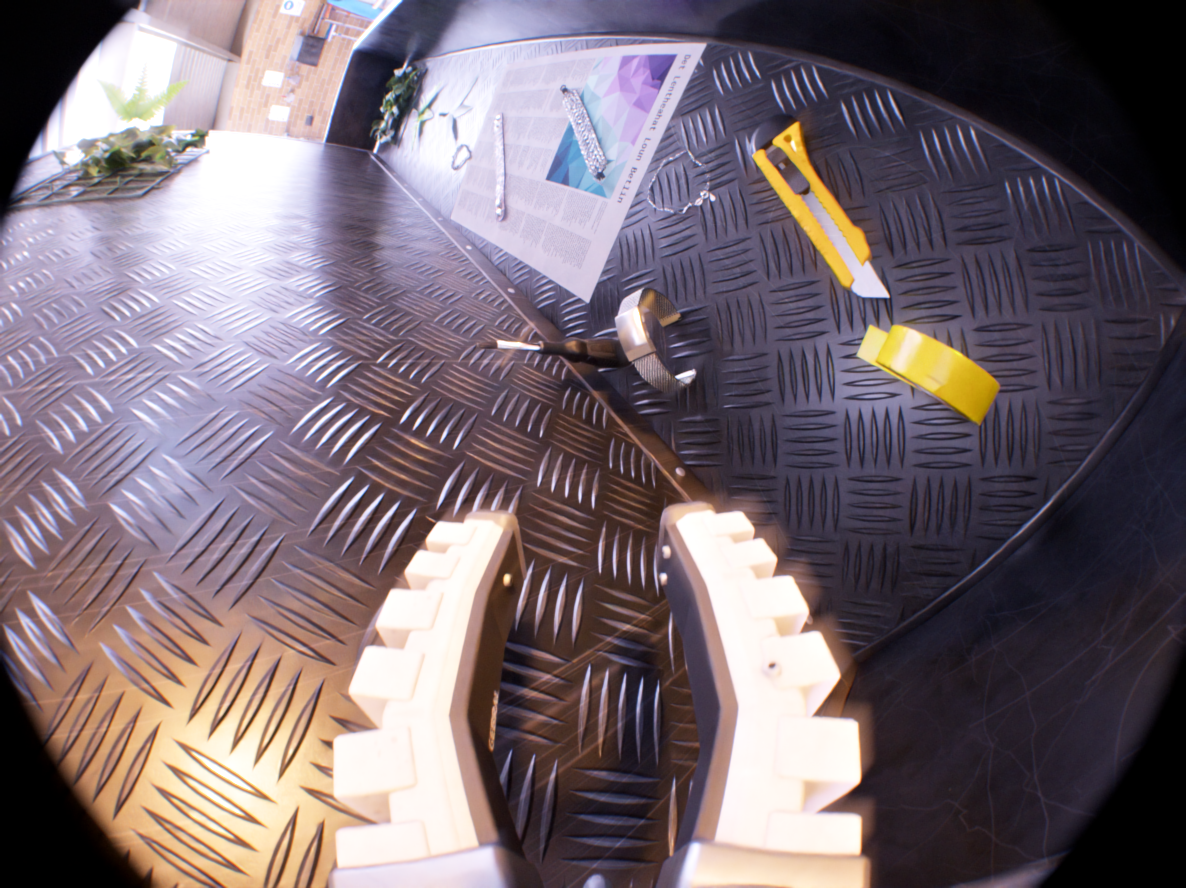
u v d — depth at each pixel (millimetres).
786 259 239
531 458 243
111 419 102
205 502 115
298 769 73
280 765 70
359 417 198
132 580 75
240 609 98
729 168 255
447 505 186
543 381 323
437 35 480
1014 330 139
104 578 67
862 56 146
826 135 196
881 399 207
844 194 199
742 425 282
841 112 183
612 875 84
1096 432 104
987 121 114
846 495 229
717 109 248
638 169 315
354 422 194
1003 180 121
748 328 269
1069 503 115
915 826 62
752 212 250
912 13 82
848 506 228
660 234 311
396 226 478
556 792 105
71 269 119
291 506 140
